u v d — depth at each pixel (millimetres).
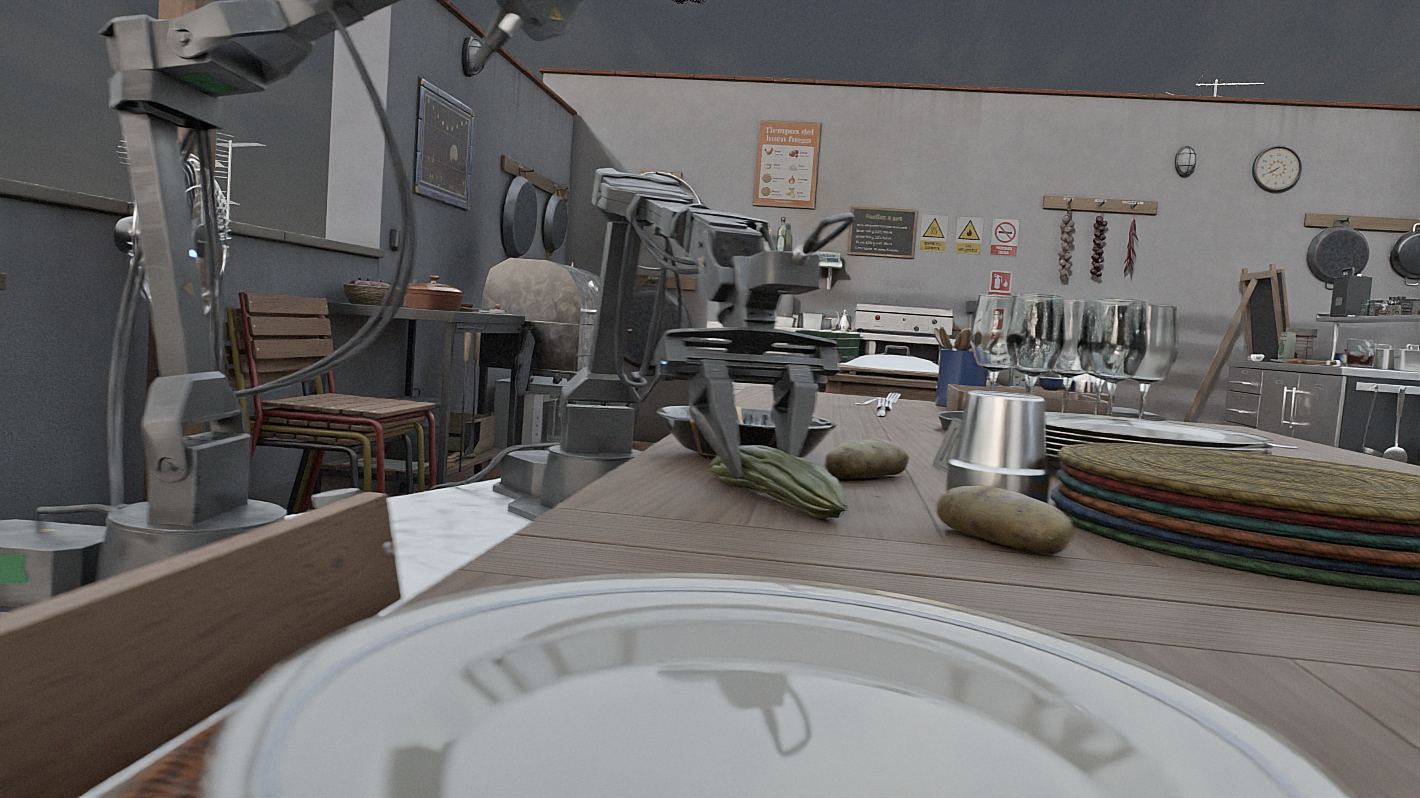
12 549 726
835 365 808
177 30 687
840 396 2049
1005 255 6660
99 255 2591
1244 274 6294
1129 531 669
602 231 6998
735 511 688
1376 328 6401
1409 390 4422
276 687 248
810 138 6763
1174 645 445
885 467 881
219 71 718
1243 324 6501
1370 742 344
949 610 364
